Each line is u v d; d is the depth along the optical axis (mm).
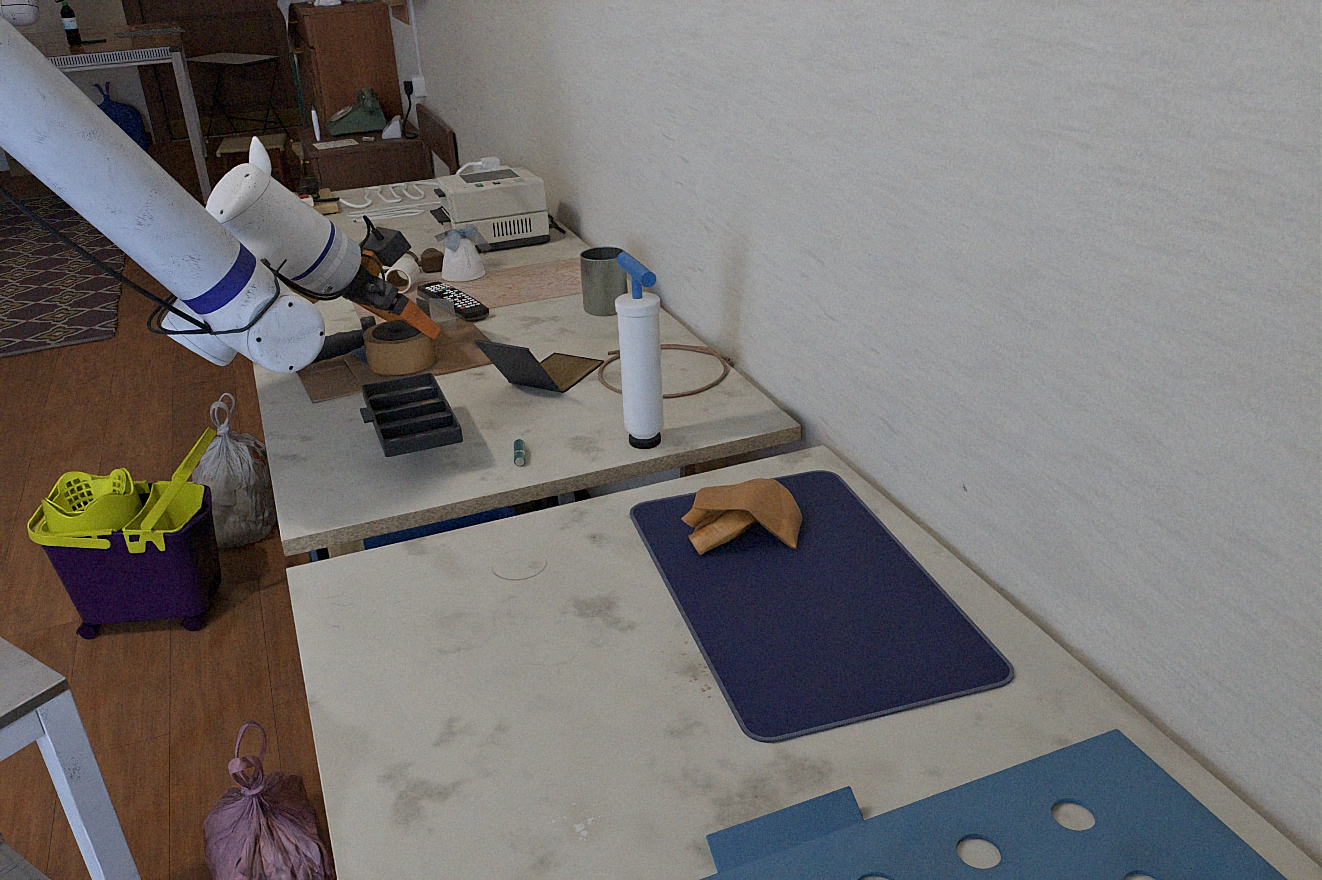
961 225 1063
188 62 6736
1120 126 847
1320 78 683
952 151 1052
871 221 1215
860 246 1248
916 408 1207
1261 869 782
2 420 3358
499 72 2664
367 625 1091
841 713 948
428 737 944
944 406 1154
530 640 1061
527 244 2204
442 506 1300
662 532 1221
